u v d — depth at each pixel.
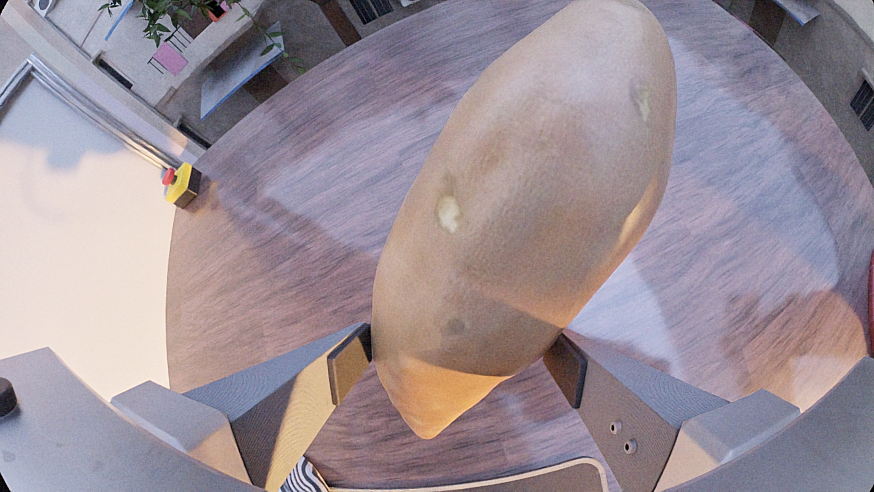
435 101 0.378
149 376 0.340
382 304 0.078
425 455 0.238
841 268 0.131
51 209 0.210
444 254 0.060
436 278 0.062
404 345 0.072
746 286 0.192
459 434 0.238
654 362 0.207
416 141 0.362
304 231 0.369
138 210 0.434
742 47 0.260
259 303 0.356
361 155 0.383
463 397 0.086
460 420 0.242
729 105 0.248
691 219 0.233
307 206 0.383
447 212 0.059
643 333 0.219
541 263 0.055
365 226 0.341
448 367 0.070
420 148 0.356
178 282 0.446
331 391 0.067
